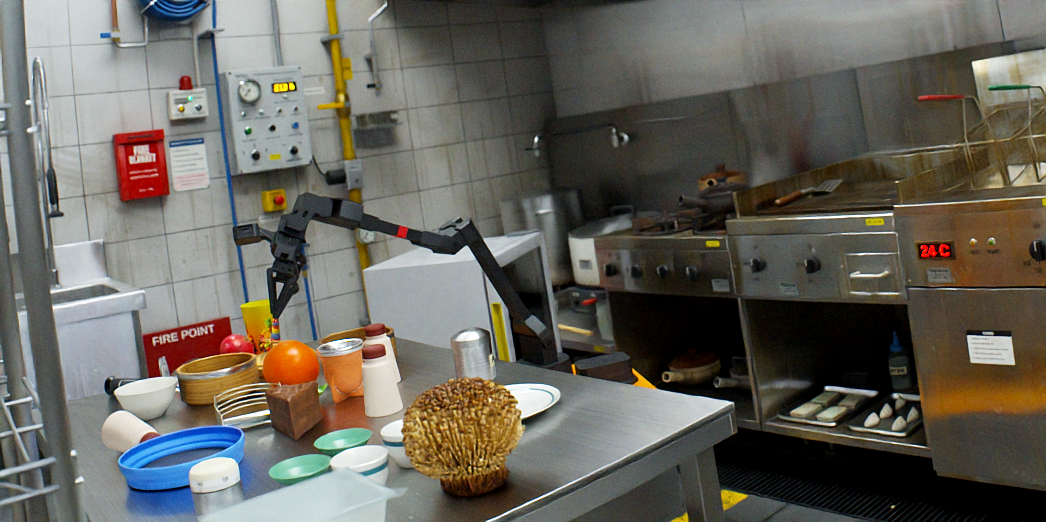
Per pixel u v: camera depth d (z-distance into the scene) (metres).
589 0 4.573
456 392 0.996
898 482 2.411
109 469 1.154
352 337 1.720
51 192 2.763
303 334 3.625
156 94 3.420
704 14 3.995
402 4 4.301
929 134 3.067
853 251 2.324
